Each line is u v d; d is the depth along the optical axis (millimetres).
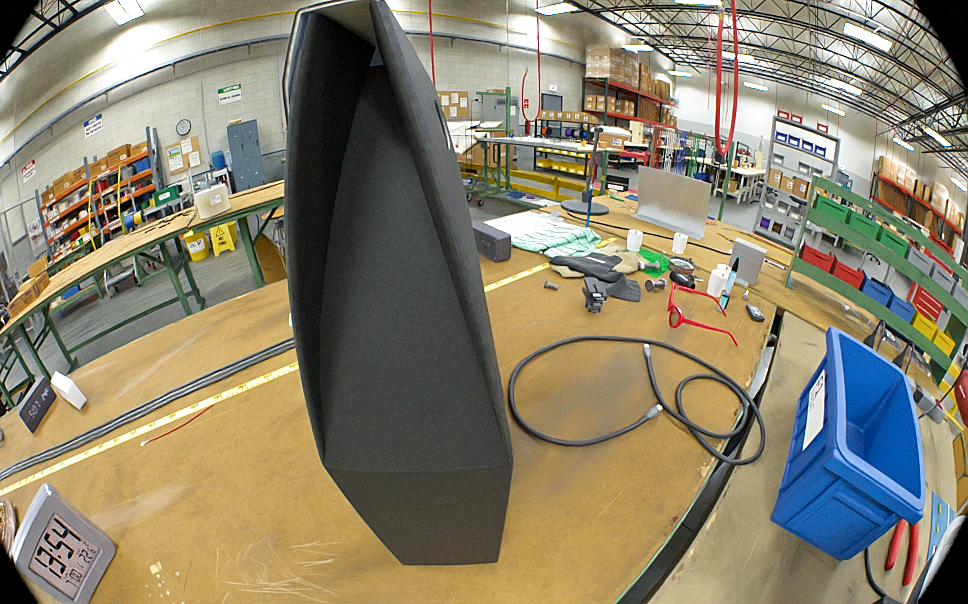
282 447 359
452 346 122
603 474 333
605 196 1486
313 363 112
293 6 4086
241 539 238
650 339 532
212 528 237
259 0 3560
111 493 209
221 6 3122
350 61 76
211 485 287
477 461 140
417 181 104
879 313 436
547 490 323
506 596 221
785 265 853
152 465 281
